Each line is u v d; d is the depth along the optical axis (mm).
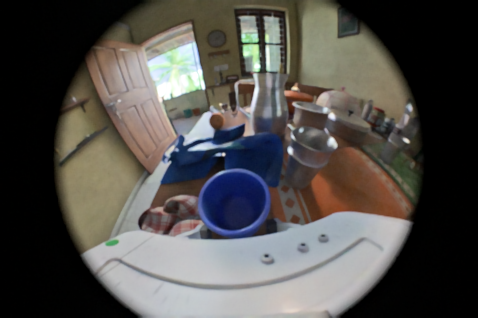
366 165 175
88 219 341
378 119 301
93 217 399
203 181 215
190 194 192
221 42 969
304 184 155
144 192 1075
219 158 254
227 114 555
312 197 155
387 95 248
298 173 144
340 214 56
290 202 156
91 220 368
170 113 3513
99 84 407
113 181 742
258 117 268
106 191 627
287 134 327
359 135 236
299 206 148
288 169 166
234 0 516
